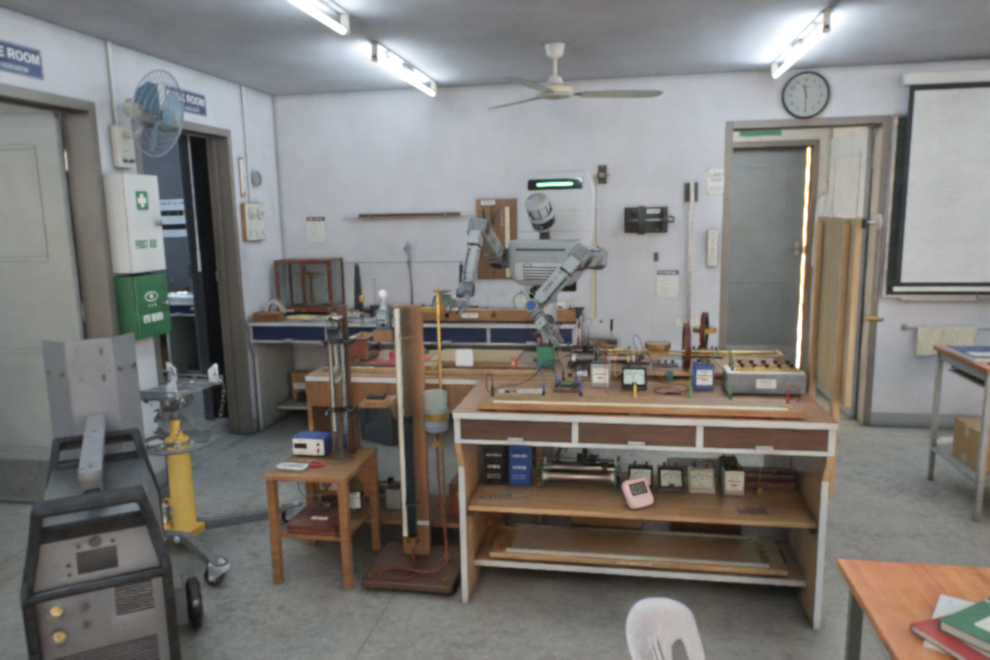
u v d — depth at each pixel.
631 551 2.994
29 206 3.722
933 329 4.915
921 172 4.704
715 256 5.119
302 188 5.583
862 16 3.540
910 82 4.598
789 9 3.390
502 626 2.740
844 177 5.507
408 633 2.707
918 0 3.283
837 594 2.920
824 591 2.945
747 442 2.560
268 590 3.039
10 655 2.618
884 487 4.020
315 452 3.213
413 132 5.364
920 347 4.942
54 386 2.364
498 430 2.711
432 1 3.152
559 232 4.047
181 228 7.043
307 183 5.570
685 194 5.096
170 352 6.659
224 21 3.406
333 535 3.037
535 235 4.110
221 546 3.455
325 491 3.349
